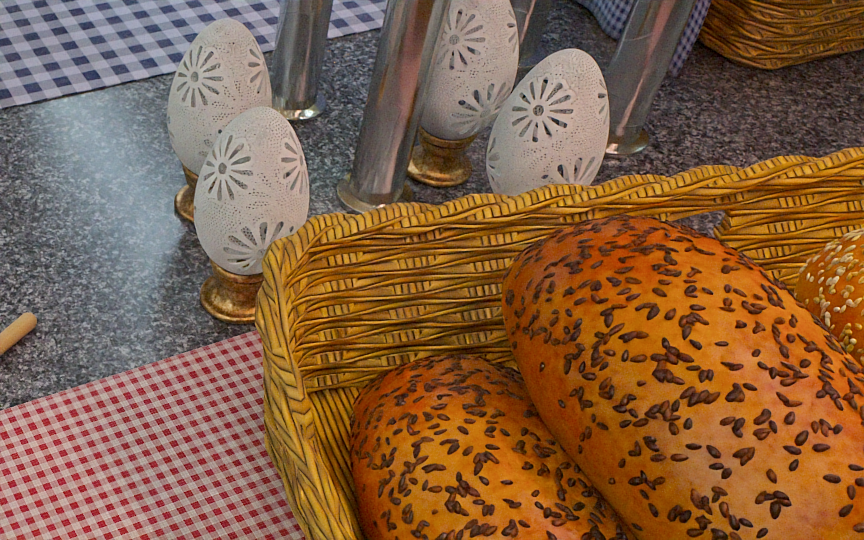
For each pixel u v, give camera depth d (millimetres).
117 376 551
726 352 365
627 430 376
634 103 645
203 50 560
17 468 513
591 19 773
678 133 681
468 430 420
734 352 364
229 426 529
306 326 504
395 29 558
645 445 371
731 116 692
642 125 660
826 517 343
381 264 491
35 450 520
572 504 396
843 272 410
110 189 654
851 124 684
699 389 363
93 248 619
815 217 514
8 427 530
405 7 547
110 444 522
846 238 423
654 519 374
